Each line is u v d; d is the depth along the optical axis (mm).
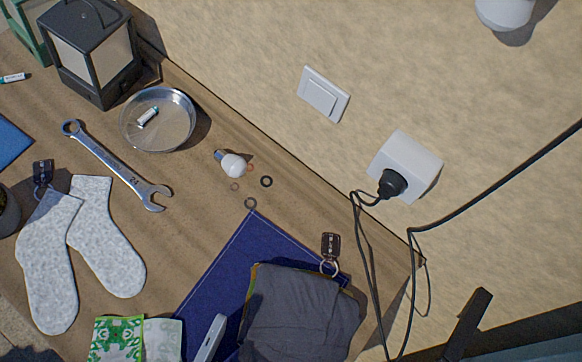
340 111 796
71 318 873
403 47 630
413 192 738
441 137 695
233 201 1020
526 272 772
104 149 1035
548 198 639
